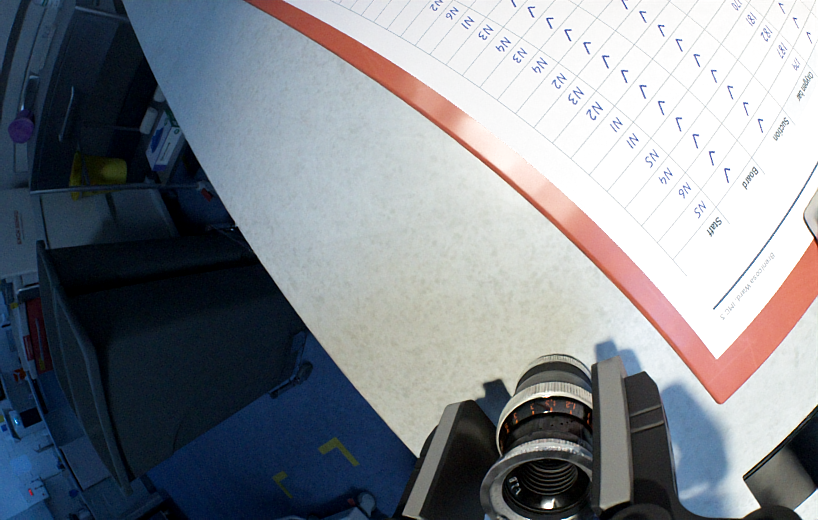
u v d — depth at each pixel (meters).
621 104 0.088
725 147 0.077
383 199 0.127
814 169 0.063
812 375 0.073
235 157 0.153
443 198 0.119
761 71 0.065
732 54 0.069
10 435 1.740
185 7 0.159
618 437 0.051
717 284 0.085
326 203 0.137
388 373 0.139
